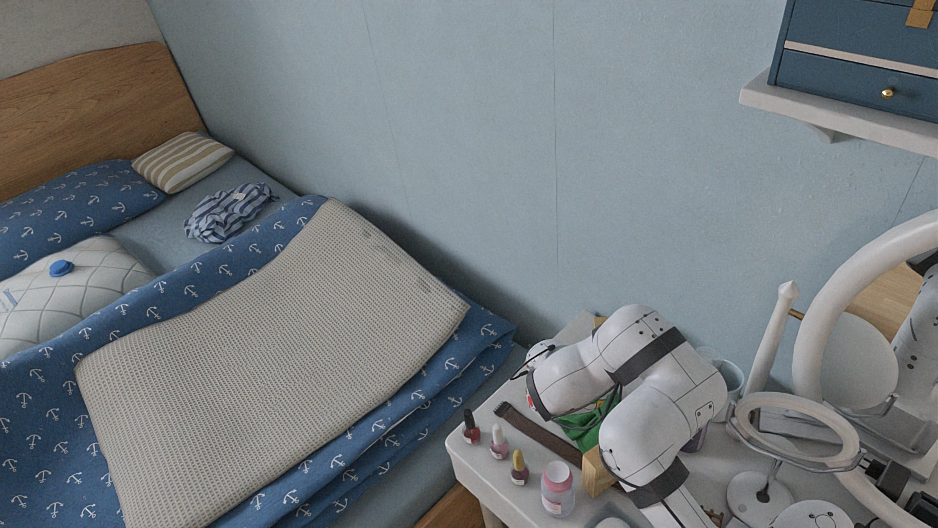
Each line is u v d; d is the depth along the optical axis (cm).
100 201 205.8
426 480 129.2
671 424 65.3
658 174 95.2
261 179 224.2
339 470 121.3
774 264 88.7
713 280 99.1
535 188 120.1
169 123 254.0
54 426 142.5
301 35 155.9
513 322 158.5
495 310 162.2
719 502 95.1
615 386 74.3
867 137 53.8
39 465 135.6
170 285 163.4
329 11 139.5
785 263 87.2
